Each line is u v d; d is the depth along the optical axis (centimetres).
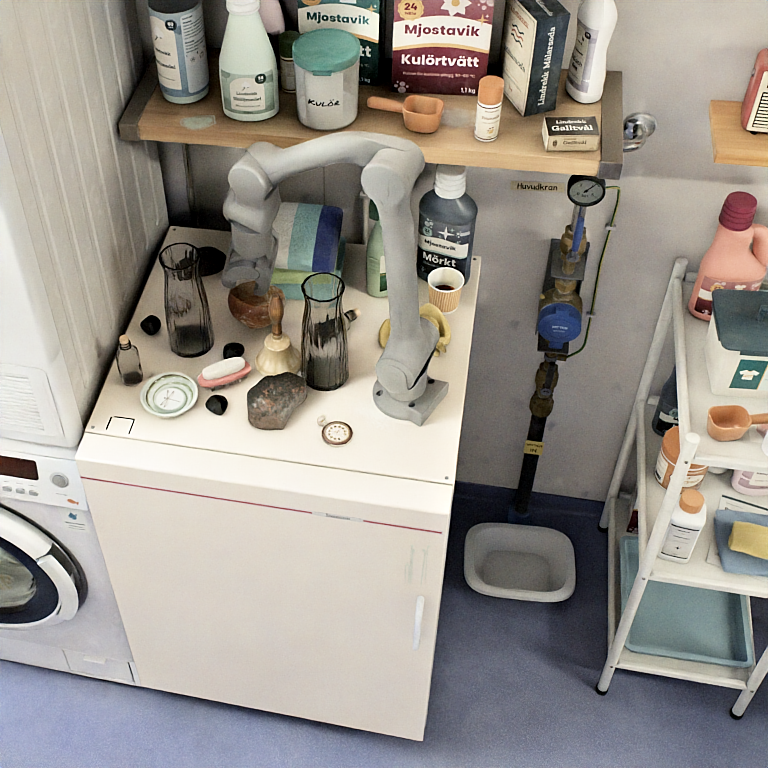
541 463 255.1
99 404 183.5
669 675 221.6
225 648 211.0
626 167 192.2
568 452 250.0
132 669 235.5
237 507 174.8
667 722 227.5
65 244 165.6
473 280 197.0
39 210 155.2
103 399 184.2
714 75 176.0
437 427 174.4
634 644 225.9
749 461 172.4
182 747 232.1
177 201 223.2
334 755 228.3
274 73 172.8
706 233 198.2
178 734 234.1
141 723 236.5
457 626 246.5
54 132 156.5
